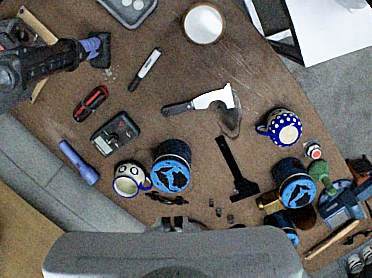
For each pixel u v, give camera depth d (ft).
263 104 1.948
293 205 1.989
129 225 2.604
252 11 3.607
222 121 2.054
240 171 2.299
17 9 1.616
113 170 2.404
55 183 2.172
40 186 2.011
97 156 2.332
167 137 2.170
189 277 0.444
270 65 1.782
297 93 1.872
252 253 0.543
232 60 1.791
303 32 1.978
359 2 1.464
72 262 0.483
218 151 2.205
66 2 1.612
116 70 1.890
